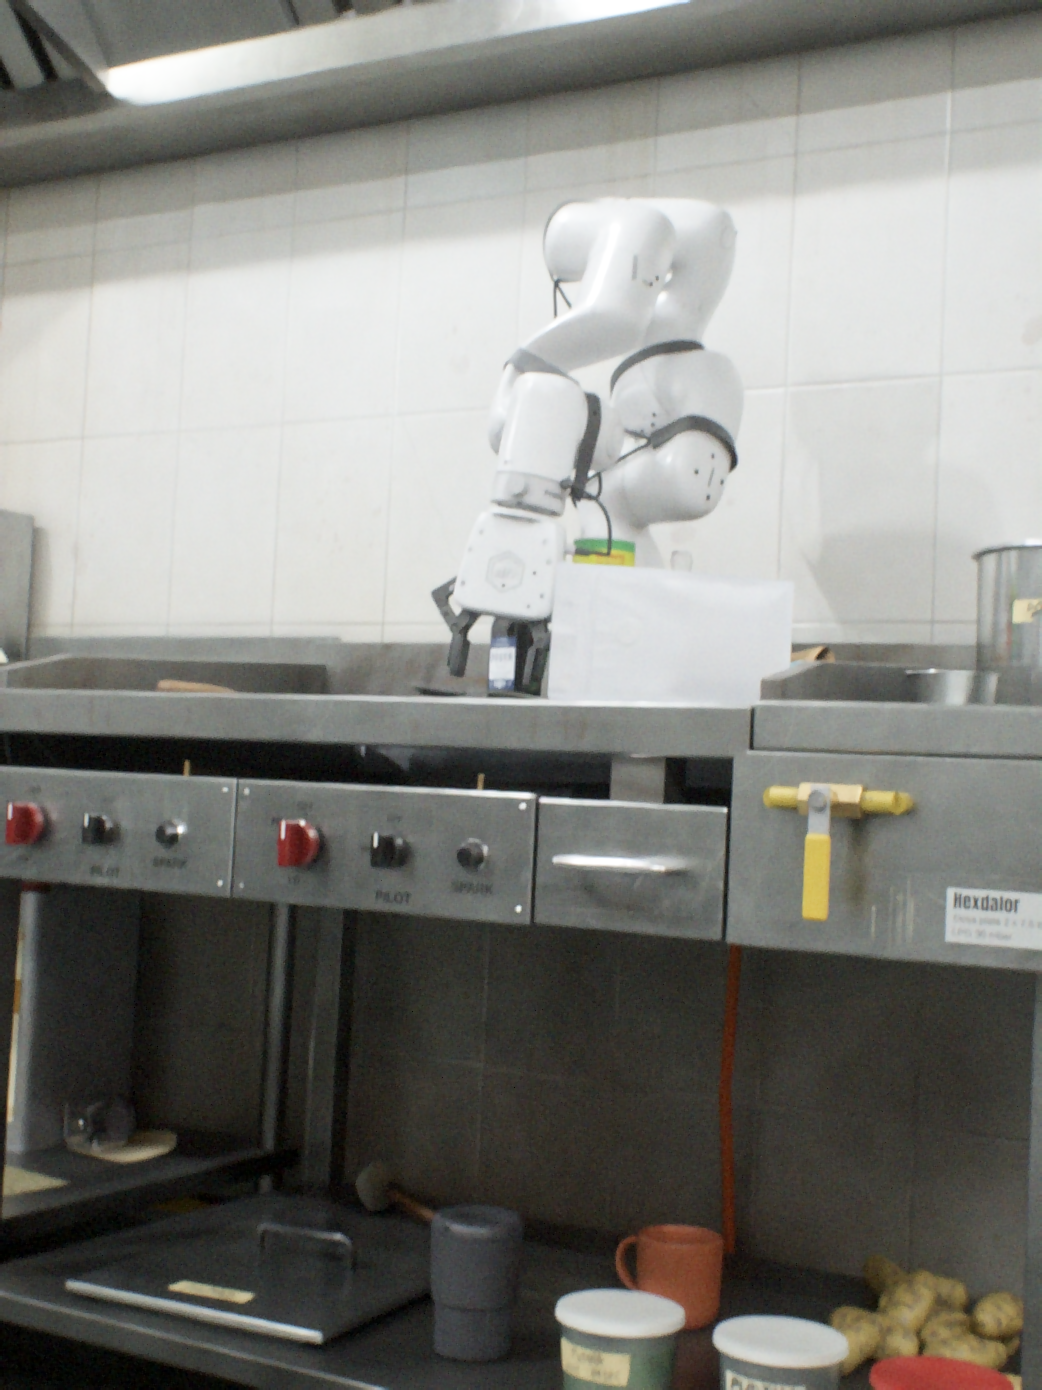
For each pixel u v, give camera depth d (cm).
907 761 140.3
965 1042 213.5
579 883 154.0
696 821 148.9
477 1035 246.9
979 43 220.5
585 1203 237.1
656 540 238.1
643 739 151.8
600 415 183.1
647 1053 234.0
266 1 247.1
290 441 269.6
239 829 172.7
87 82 262.5
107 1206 222.0
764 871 145.6
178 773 223.9
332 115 261.9
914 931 139.2
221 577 274.6
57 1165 236.0
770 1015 225.9
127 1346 180.6
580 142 247.9
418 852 162.3
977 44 220.6
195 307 280.7
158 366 283.7
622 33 228.6
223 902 270.4
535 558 178.2
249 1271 195.2
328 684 248.0
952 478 218.7
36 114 271.8
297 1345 176.8
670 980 233.0
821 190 229.6
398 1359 174.0
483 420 252.8
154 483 282.5
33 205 299.8
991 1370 152.3
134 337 286.6
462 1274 173.7
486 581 179.3
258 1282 191.1
